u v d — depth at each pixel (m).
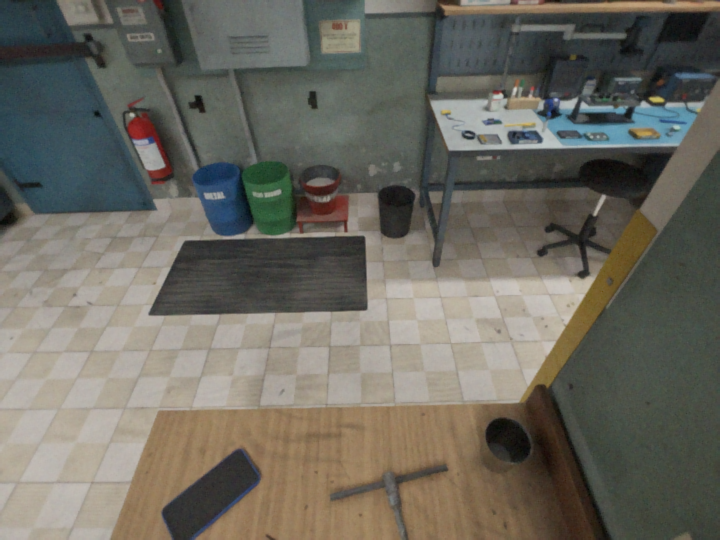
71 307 2.086
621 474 0.452
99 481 1.443
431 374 1.741
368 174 2.550
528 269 2.213
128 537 0.567
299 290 2.131
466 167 2.521
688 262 0.351
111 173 2.518
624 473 0.446
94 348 1.886
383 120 2.285
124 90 2.135
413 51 2.015
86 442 1.551
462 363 1.778
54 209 2.720
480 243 2.389
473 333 1.898
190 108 2.103
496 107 1.897
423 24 1.925
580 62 1.856
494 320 1.953
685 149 0.373
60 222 2.664
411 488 0.608
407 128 2.323
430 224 2.302
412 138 2.370
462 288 2.119
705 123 0.350
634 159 2.489
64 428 1.595
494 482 0.611
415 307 2.029
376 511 0.586
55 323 2.007
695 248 0.343
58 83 2.102
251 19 1.758
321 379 1.736
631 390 0.432
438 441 0.660
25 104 2.181
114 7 1.718
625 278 0.466
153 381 1.747
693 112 1.850
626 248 0.461
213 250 2.395
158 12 1.742
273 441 0.667
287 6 1.723
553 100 1.807
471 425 0.679
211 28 1.781
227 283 2.183
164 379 1.754
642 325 0.413
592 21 1.901
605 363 0.479
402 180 2.587
